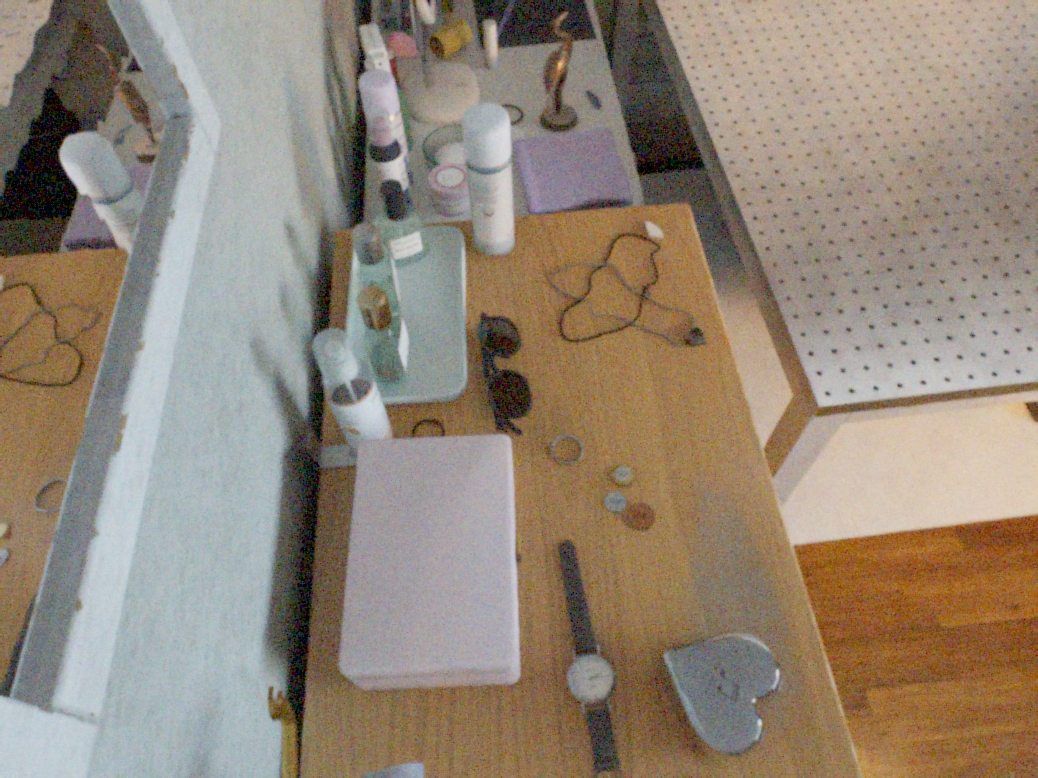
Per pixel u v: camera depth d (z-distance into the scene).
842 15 1.089
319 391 0.771
